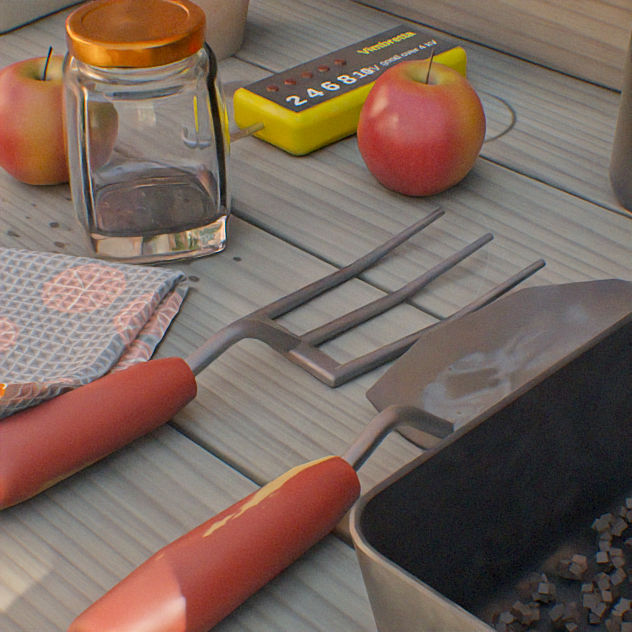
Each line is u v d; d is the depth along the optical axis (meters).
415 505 0.426
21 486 0.504
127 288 0.618
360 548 0.393
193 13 0.628
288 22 0.895
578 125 0.764
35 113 0.683
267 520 0.468
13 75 0.694
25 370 0.573
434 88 0.673
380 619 0.407
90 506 0.517
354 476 0.495
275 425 0.554
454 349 0.579
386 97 0.674
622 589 0.471
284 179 0.721
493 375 0.574
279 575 0.485
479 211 0.689
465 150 0.679
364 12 0.905
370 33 0.876
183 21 0.621
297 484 0.482
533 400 0.455
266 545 0.464
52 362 0.577
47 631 0.467
